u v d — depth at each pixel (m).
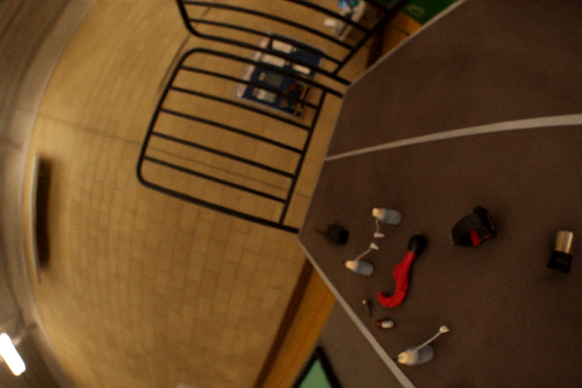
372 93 0.754
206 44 2.097
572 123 0.074
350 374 1.218
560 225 0.098
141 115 2.047
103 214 2.051
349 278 0.552
